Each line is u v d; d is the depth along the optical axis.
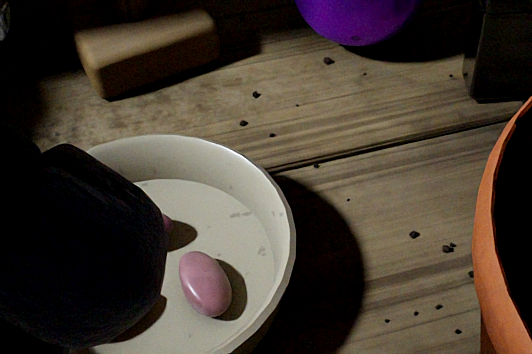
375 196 0.217
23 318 0.074
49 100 0.246
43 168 0.074
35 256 0.070
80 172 0.075
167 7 0.249
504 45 0.222
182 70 0.250
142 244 0.075
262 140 0.232
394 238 0.207
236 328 0.185
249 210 0.207
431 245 0.205
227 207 0.209
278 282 0.177
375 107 0.240
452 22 0.266
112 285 0.072
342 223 0.211
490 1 0.210
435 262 0.202
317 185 0.220
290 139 0.232
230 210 0.208
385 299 0.195
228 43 0.262
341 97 0.243
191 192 0.212
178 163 0.211
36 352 0.083
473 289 0.196
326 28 0.240
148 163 0.211
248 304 0.189
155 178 0.214
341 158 0.231
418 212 0.213
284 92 0.245
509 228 0.138
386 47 0.258
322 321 0.191
